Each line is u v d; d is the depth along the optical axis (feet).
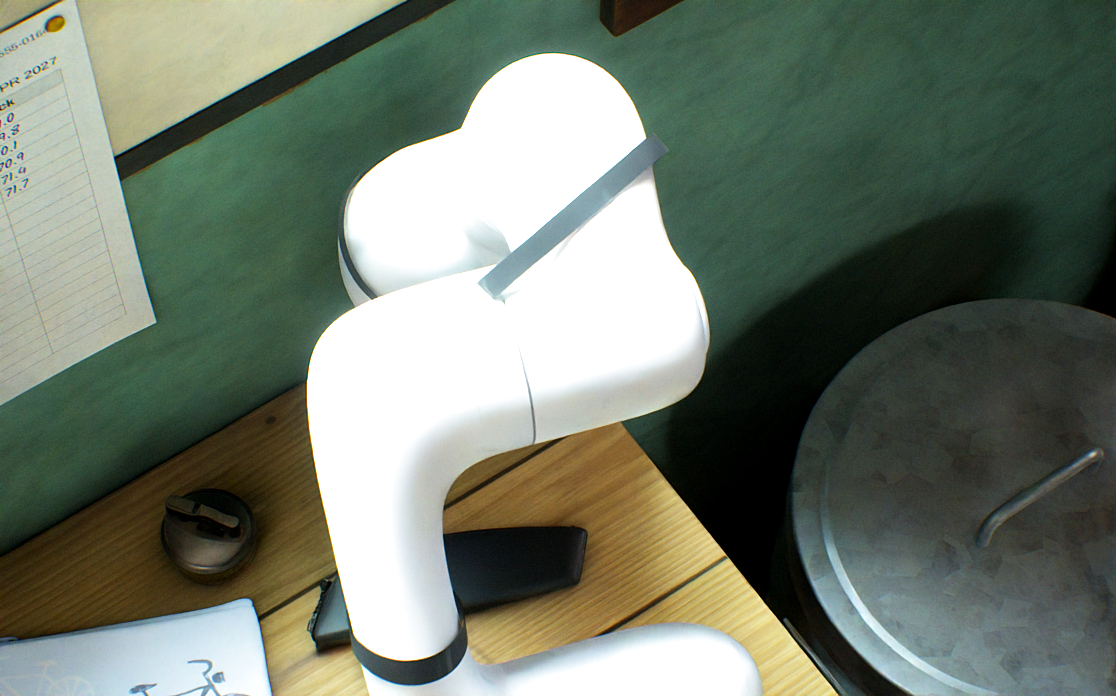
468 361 3.496
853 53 5.472
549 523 4.976
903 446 5.928
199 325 4.713
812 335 6.651
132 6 3.844
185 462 5.033
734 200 5.699
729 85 5.240
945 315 6.105
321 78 4.309
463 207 3.835
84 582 4.906
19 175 3.997
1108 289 7.899
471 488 5.011
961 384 6.009
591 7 4.660
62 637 4.806
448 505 4.993
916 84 5.798
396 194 3.966
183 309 4.633
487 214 3.731
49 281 4.289
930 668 5.664
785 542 5.978
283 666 4.827
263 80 4.207
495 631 4.866
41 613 4.874
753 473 7.226
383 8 4.262
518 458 5.044
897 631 5.706
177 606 4.884
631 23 4.677
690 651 3.855
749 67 5.230
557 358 3.515
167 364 4.755
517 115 3.588
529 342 3.509
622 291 3.536
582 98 3.593
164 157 4.210
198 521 4.816
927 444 5.931
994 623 5.714
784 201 5.868
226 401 5.009
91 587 4.901
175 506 4.804
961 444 5.930
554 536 4.910
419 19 4.346
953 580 5.764
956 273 6.944
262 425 5.074
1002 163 6.508
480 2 4.421
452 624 3.700
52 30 3.751
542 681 3.834
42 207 4.103
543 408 3.538
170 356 4.738
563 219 3.535
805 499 5.867
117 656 4.791
